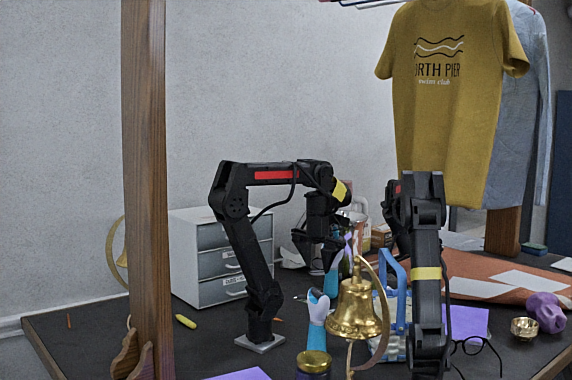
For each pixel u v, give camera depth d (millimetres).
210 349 1186
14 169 1282
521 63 1383
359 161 2141
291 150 1894
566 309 1387
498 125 1672
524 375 1048
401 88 1683
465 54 1450
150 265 951
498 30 1376
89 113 1397
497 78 1415
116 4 1400
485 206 1741
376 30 2108
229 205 1080
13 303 1318
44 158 1332
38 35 1274
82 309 1391
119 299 1479
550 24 3225
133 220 994
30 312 1347
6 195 1276
